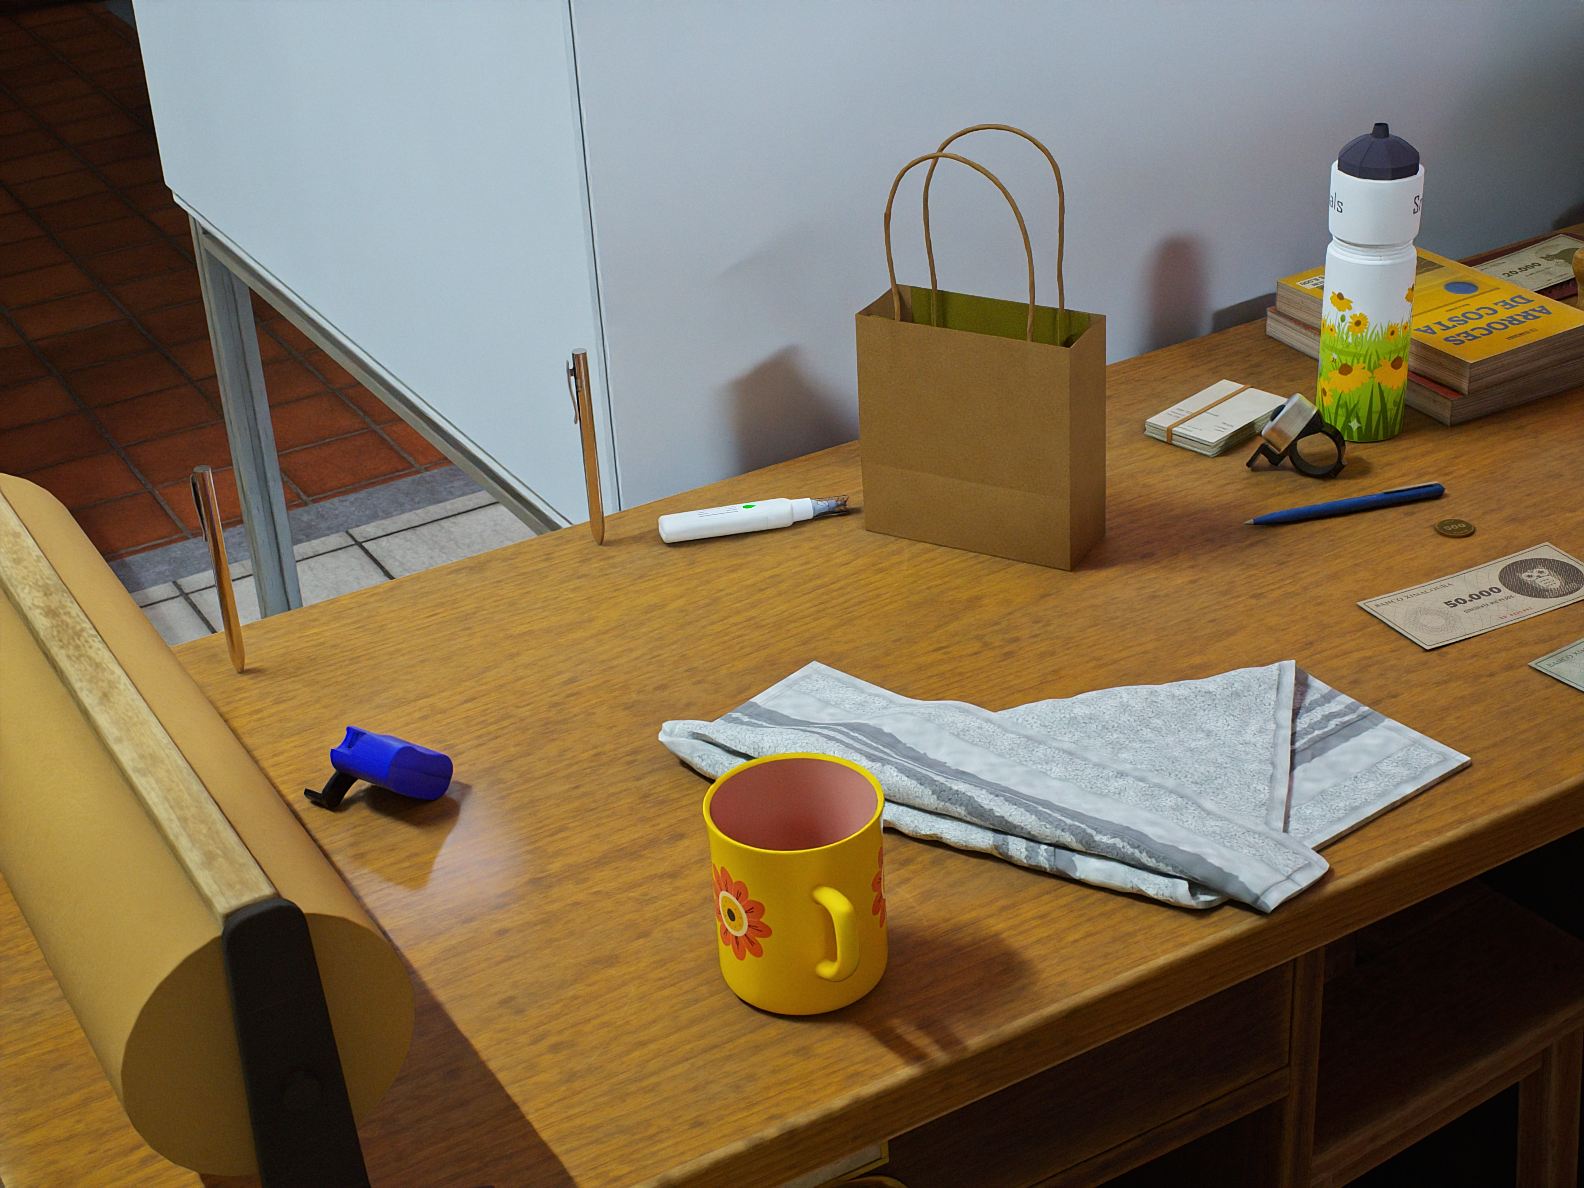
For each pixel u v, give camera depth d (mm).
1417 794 1318
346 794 1379
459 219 1841
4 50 6543
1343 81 1933
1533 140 2073
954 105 1748
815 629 1517
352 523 3848
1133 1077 1271
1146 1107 1287
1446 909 1772
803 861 1130
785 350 1755
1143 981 1197
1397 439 1711
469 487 3940
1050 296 1863
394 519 3852
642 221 1652
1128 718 1376
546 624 1542
